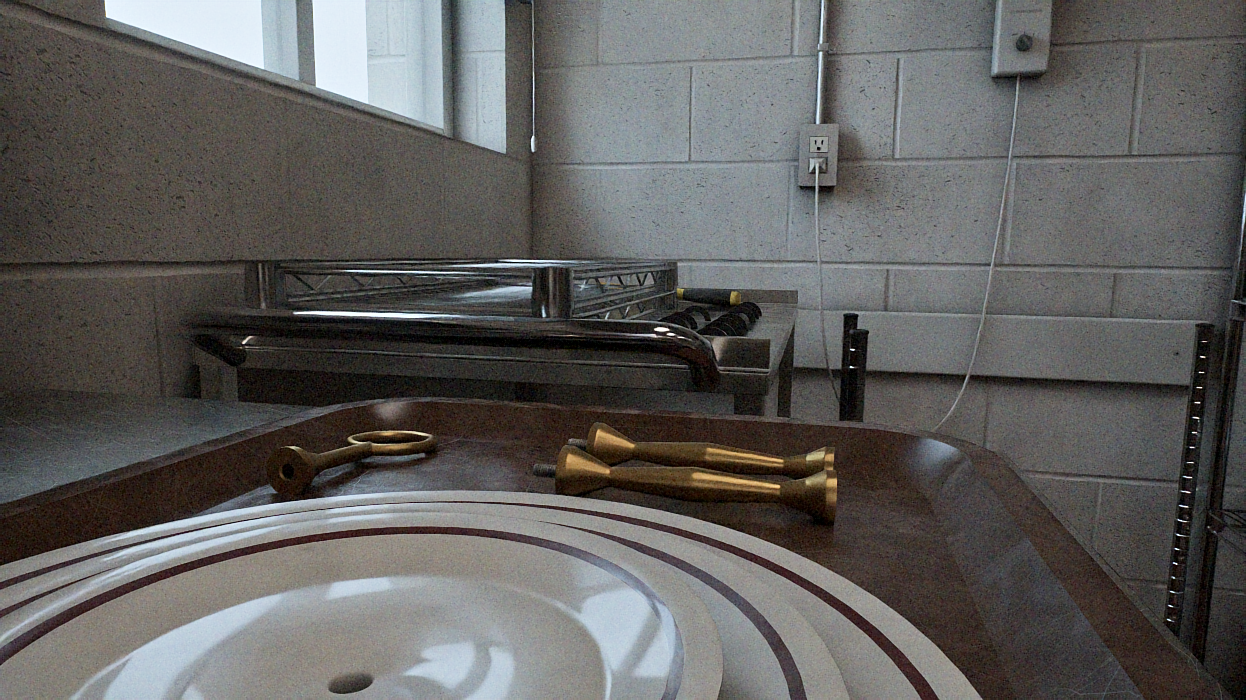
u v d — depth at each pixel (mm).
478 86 1544
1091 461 1505
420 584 219
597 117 1647
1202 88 1385
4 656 163
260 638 188
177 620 194
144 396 592
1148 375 1444
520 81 1606
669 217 1638
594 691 167
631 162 1642
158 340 749
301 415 424
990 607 239
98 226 682
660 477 328
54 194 641
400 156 1163
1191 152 1402
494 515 245
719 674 154
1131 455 1487
